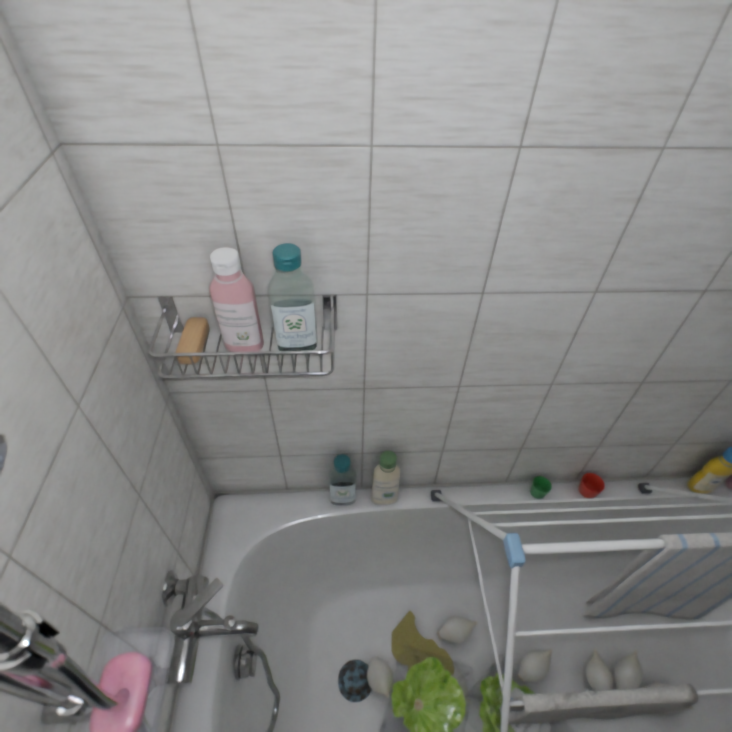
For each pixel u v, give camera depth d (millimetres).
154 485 888
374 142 629
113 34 528
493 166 662
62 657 386
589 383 1025
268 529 1219
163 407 939
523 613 1485
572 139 640
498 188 686
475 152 646
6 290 506
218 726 966
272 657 1292
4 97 508
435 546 1429
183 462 1050
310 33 537
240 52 547
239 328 762
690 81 595
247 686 1146
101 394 700
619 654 1416
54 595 578
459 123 617
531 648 1421
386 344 906
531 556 1500
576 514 1344
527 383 1014
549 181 682
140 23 522
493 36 549
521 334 906
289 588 1392
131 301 800
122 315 772
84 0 505
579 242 761
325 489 1294
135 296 792
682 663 1403
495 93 593
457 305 844
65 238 616
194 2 511
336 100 589
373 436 1129
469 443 1173
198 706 965
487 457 1226
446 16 532
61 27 521
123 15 516
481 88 588
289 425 1079
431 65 567
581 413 1105
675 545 698
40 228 565
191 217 694
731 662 1397
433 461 1226
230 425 1068
